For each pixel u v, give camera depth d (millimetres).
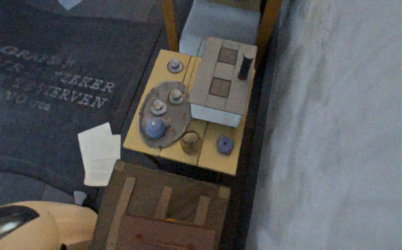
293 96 704
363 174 270
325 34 515
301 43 732
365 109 299
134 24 1634
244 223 983
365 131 289
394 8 294
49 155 1258
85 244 851
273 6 898
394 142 229
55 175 1216
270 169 775
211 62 724
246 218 969
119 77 1461
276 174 692
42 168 1226
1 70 1479
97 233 724
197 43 1273
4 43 1567
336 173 350
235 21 1345
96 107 1380
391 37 276
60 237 693
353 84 348
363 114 303
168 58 918
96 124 1339
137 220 581
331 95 435
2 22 1635
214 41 755
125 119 1363
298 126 596
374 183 244
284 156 656
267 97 1159
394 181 220
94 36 1595
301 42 734
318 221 362
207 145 786
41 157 1251
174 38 1252
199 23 1332
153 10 1690
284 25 1106
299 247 399
